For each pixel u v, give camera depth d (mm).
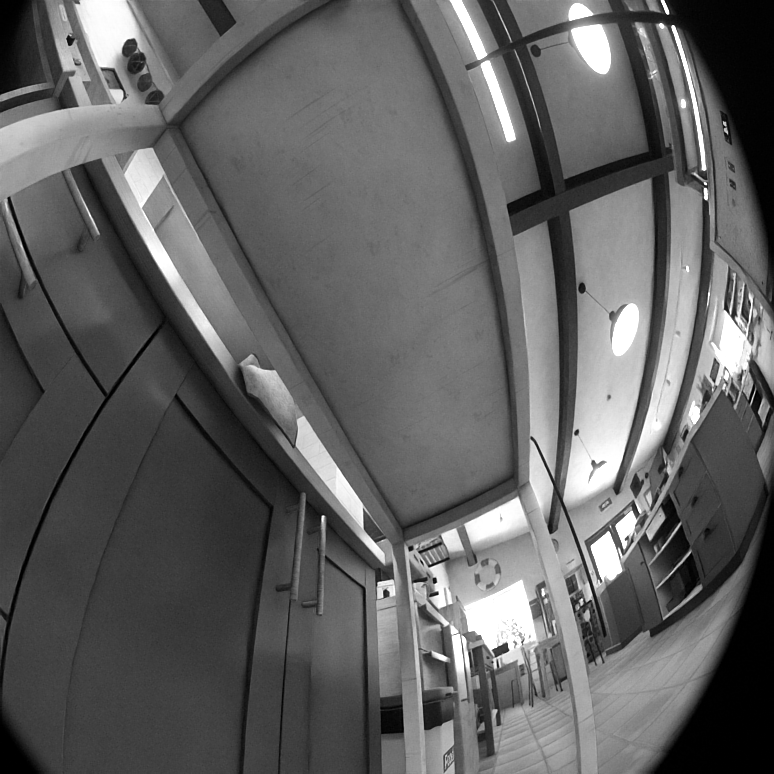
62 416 180
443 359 442
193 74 211
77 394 205
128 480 241
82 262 235
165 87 1384
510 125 1614
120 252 304
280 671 319
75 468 181
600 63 697
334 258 367
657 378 2536
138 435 274
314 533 556
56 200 190
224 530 360
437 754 376
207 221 305
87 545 166
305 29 219
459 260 363
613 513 3678
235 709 230
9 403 119
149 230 331
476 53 1370
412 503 631
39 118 65
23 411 136
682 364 2245
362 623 594
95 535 179
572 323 2233
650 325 2145
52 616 96
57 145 93
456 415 500
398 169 309
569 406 2769
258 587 372
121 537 213
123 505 230
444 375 457
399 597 568
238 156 297
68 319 207
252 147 293
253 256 363
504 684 3241
